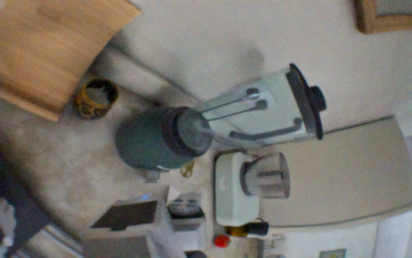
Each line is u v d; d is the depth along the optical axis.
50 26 0.095
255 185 0.513
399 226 0.713
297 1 0.159
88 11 0.106
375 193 0.434
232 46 0.282
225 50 0.294
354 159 0.578
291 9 0.180
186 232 0.070
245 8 0.192
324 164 0.666
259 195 0.521
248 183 0.540
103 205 0.243
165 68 0.343
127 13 0.131
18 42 0.079
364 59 0.249
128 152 0.283
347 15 0.153
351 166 0.575
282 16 0.199
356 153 0.583
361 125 0.614
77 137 0.247
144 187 0.343
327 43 0.238
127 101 0.376
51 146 0.196
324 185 0.619
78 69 0.180
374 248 1.102
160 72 0.356
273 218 0.681
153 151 0.261
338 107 0.485
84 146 0.256
